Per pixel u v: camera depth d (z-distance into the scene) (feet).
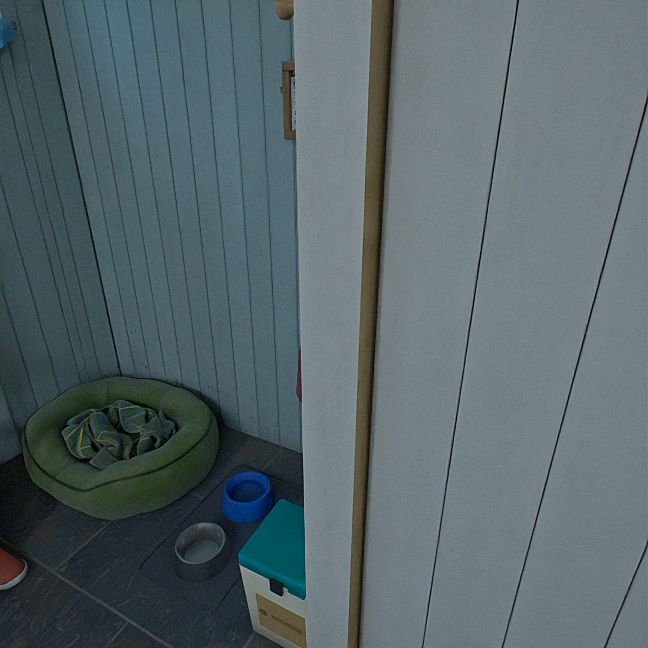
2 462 5.552
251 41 4.074
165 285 5.750
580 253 1.268
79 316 6.112
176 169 4.990
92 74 5.037
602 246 1.237
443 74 1.259
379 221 1.519
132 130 5.071
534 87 1.176
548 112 1.182
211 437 5.246
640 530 1.483
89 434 5.254
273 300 5.061
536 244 1.310
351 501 1.867
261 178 4.545
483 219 1.352
